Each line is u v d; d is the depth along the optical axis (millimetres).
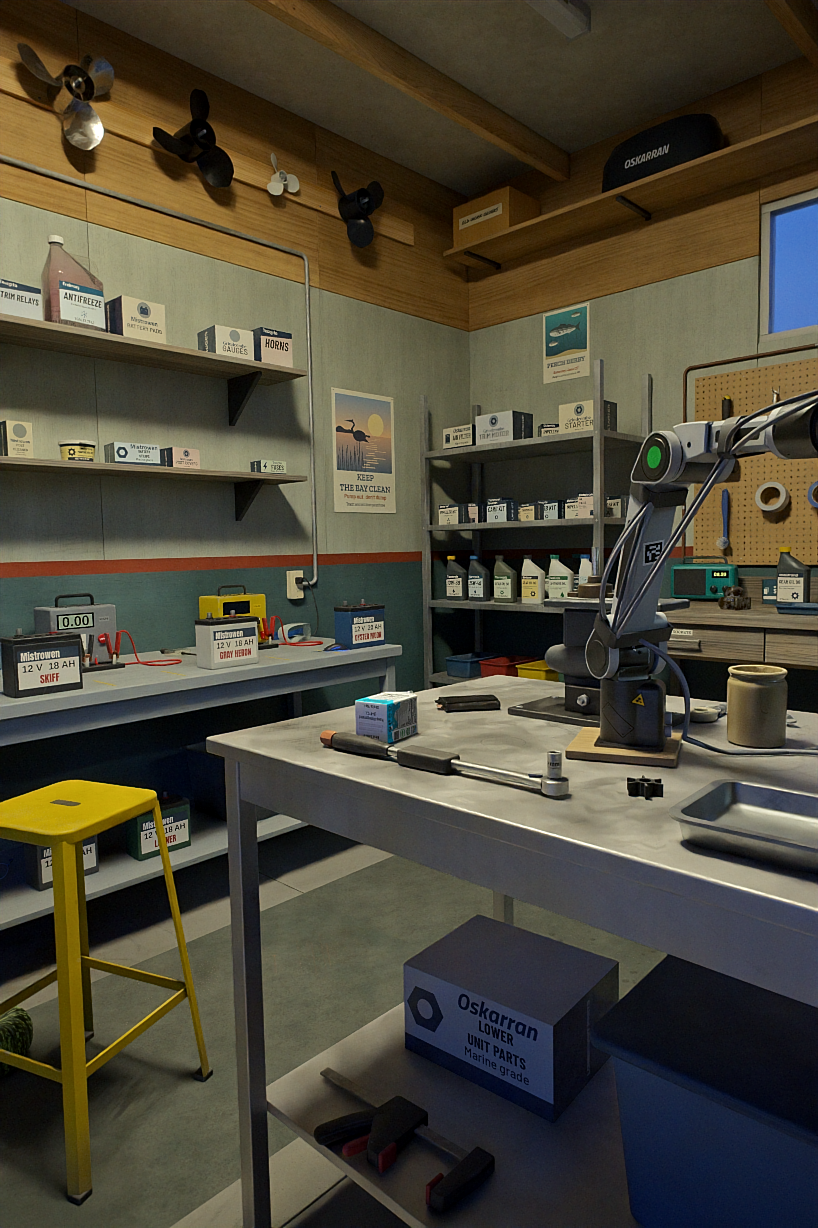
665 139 3128
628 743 1065
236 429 3188
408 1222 1066
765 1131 898
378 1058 1388
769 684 1087
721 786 843
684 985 1128
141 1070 1749
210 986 2080
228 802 1238
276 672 2560
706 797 812
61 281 2471
